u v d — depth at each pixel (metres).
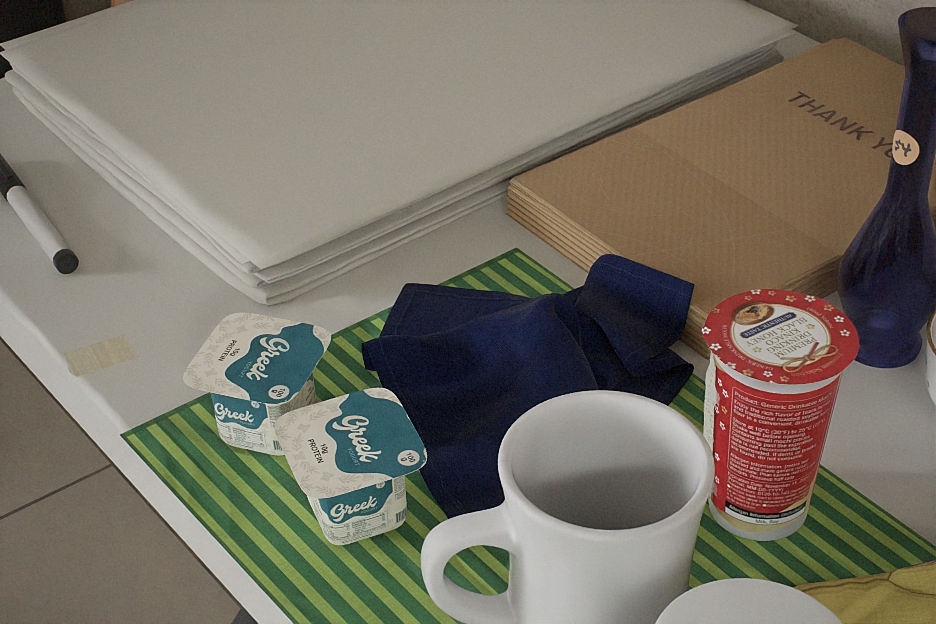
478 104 1.073
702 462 0.675
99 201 1.047
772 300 0.776
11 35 2.124
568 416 0.708
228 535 0.810
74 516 1.868
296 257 0.961
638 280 0.936
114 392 0.899
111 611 1.754
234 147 1.031
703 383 0.899
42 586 1.783
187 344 0.931
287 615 0.769
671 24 1.158
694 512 0.653
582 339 0.902
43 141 1.105
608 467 0.725
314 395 0.863
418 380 0.897
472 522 0.683
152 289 0.973
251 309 0.957
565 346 0.868
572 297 0.959
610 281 0.944
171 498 0.854
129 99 1.082
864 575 0.785
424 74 1.102
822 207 0.985
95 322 0.948
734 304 0.774
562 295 0.892
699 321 0.909
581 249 0.976
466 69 1.107
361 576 0.788
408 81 1.095
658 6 1.179
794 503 0.790
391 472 0.770
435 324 0.940
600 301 0.913
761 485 0.778
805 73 1.113
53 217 1.033
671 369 0.906
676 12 1.172
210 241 0.969
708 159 1.028
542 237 1.008
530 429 0.697
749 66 1.155
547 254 0.997
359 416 0.800
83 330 0.942
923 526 0.813
